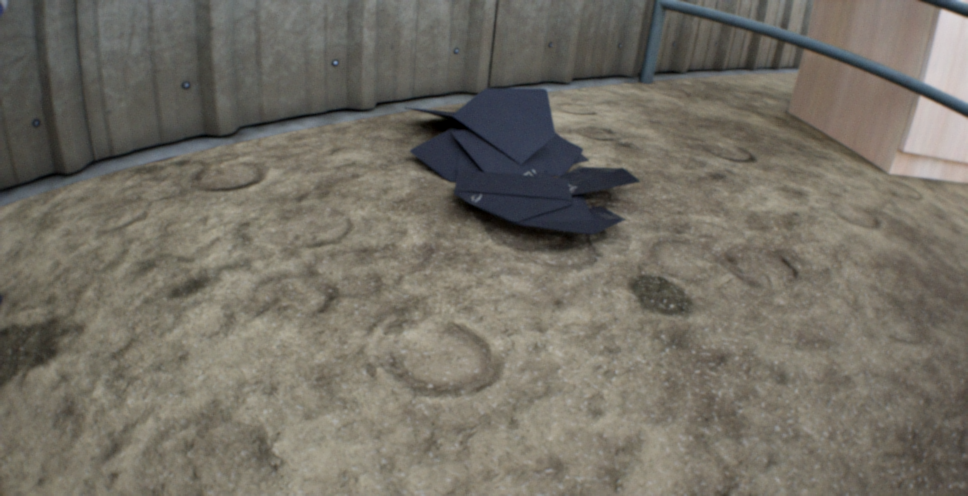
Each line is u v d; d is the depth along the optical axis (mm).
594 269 691
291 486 386
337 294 605
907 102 1097
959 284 731
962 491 365
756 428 467
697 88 1686
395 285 629
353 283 626
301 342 532
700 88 1693
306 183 841
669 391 510
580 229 702
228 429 426
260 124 1063
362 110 1171
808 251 781
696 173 1012
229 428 427
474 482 408
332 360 515
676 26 1729
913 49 1035
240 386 471
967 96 1075
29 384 416
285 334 540
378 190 837
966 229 957
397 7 1095
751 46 2123
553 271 680
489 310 603
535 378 517
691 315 620
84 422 397
